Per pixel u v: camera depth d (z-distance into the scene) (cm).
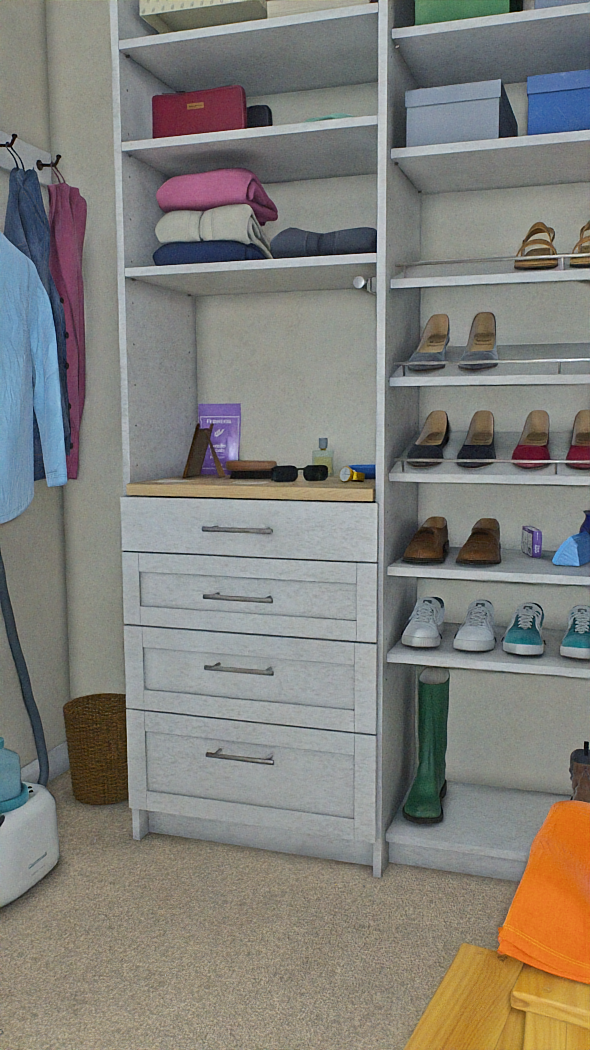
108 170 257.2
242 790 220.9
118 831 238.2
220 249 214.5
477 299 230.1
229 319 251.3
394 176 201.4
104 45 253.2
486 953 143.2
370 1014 165.3
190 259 217.1
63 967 179.8
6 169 240.9
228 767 221.4
